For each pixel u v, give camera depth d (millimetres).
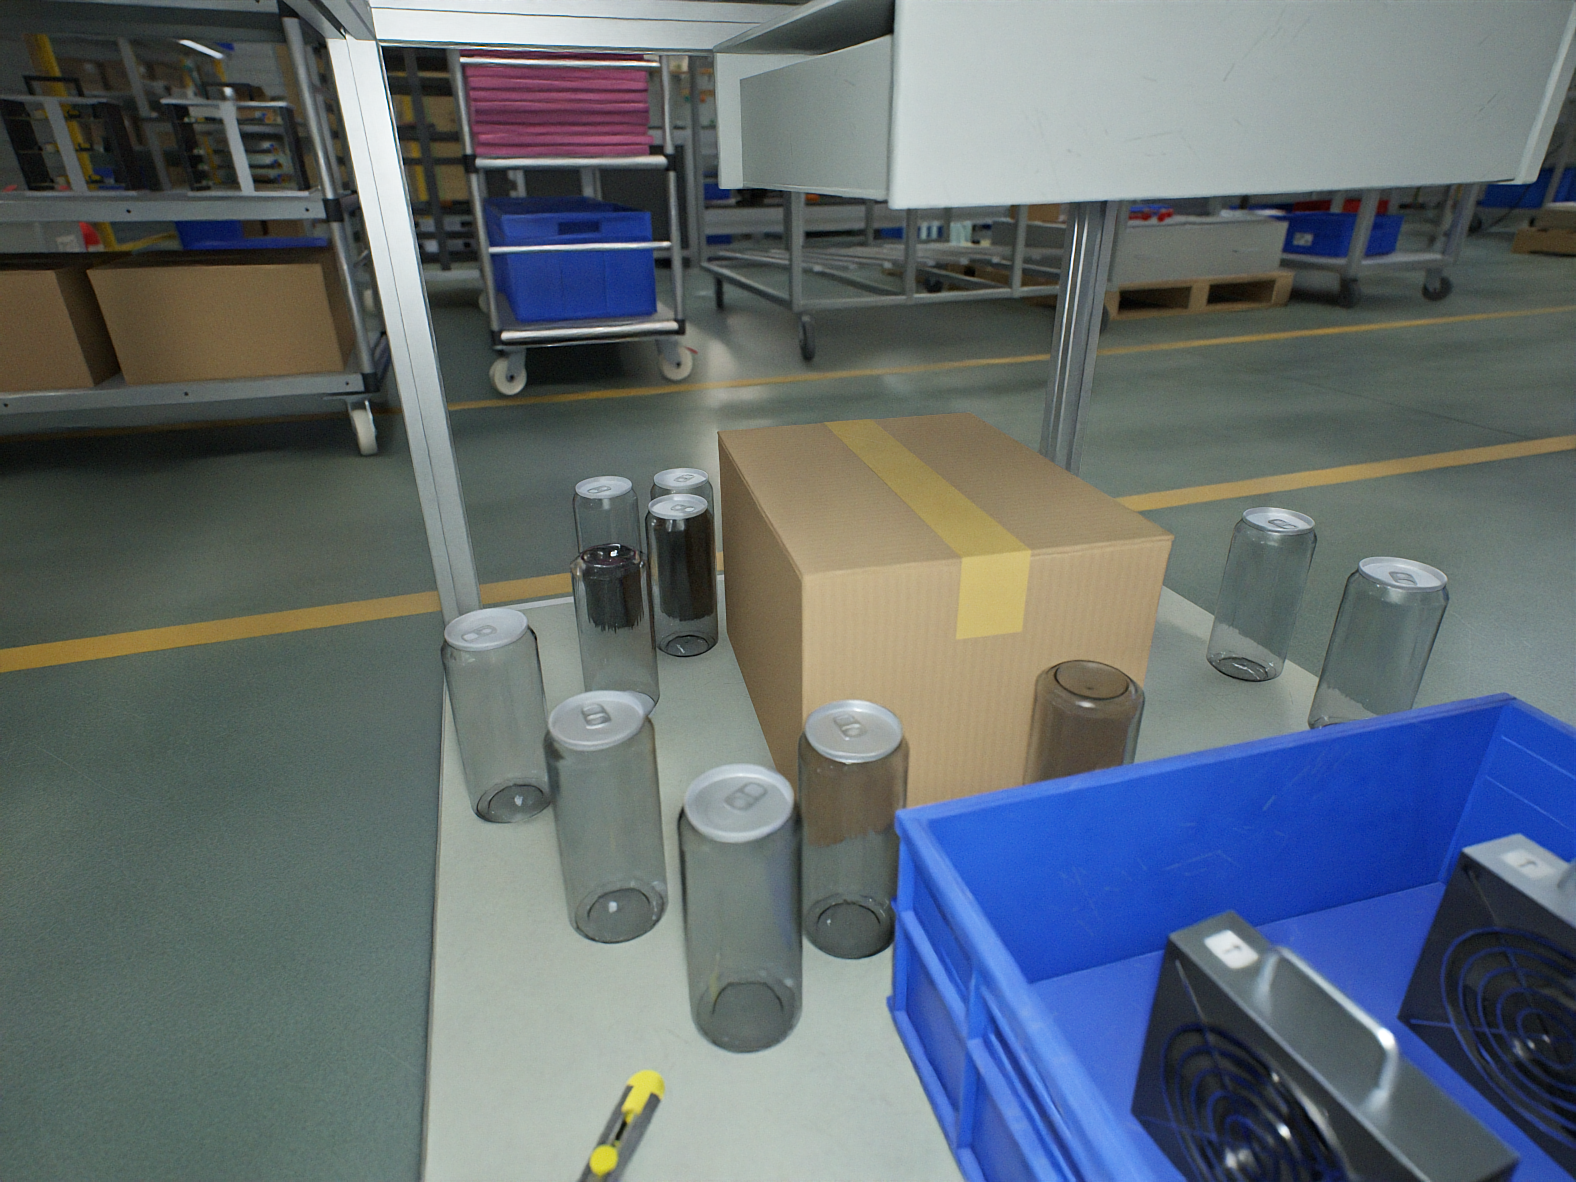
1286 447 1986
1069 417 1131
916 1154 455
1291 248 3943
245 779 962
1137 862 515
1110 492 1740
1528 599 1310
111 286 1770
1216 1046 393
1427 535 1527
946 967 443
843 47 767
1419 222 7451
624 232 2515
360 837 877
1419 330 3197
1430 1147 324
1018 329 3371
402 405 884
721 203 5693
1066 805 480
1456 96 585
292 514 1679
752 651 790
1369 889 589
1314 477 1801
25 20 1976
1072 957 534
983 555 581
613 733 523
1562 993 431
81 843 878
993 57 485
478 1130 469
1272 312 3612
